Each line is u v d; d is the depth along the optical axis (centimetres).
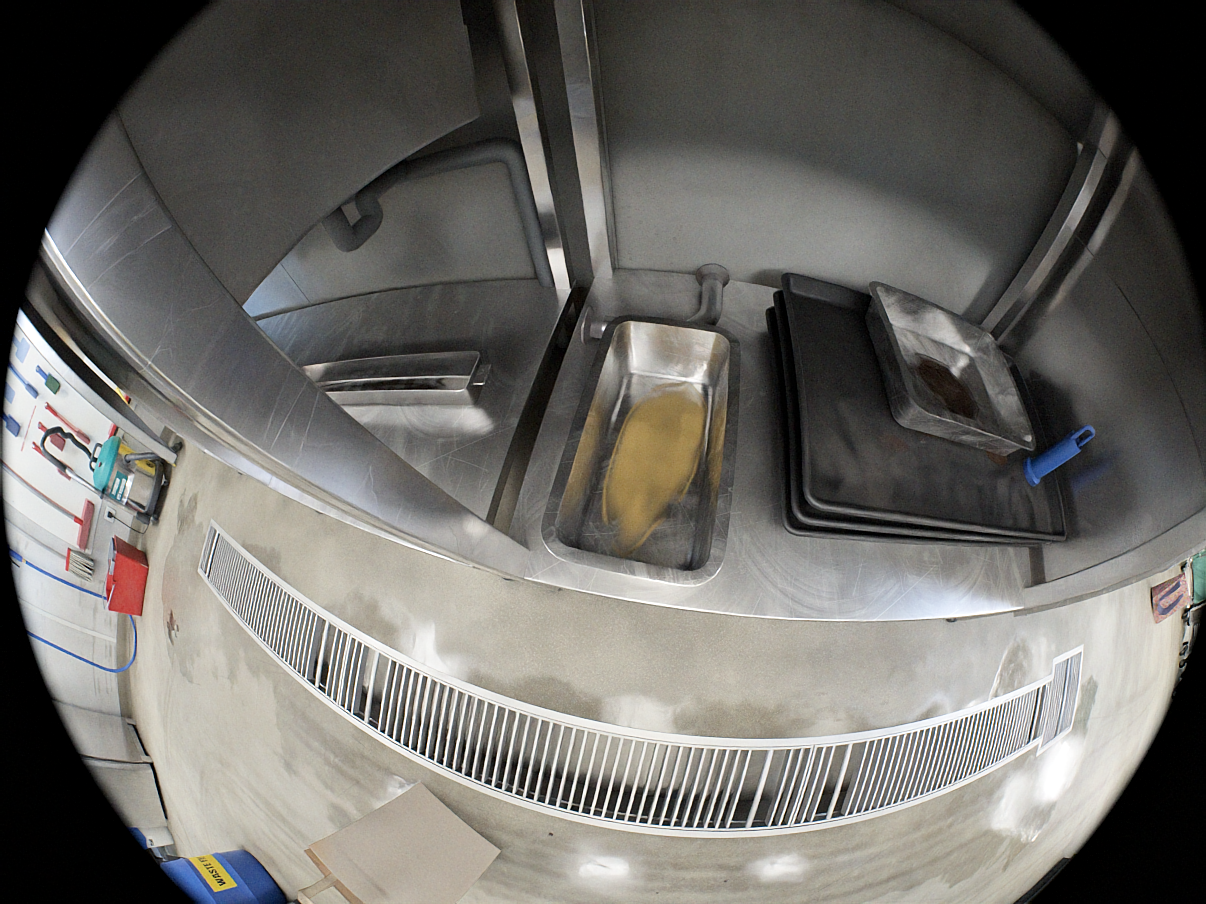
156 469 77.1
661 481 44.2
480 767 49.8
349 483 13.9
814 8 13.7
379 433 56.1
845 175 39.9
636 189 55.0
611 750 56.4
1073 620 33.1
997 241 32.3
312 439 11.4
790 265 62.1
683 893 29.8
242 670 50.6
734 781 50.3
